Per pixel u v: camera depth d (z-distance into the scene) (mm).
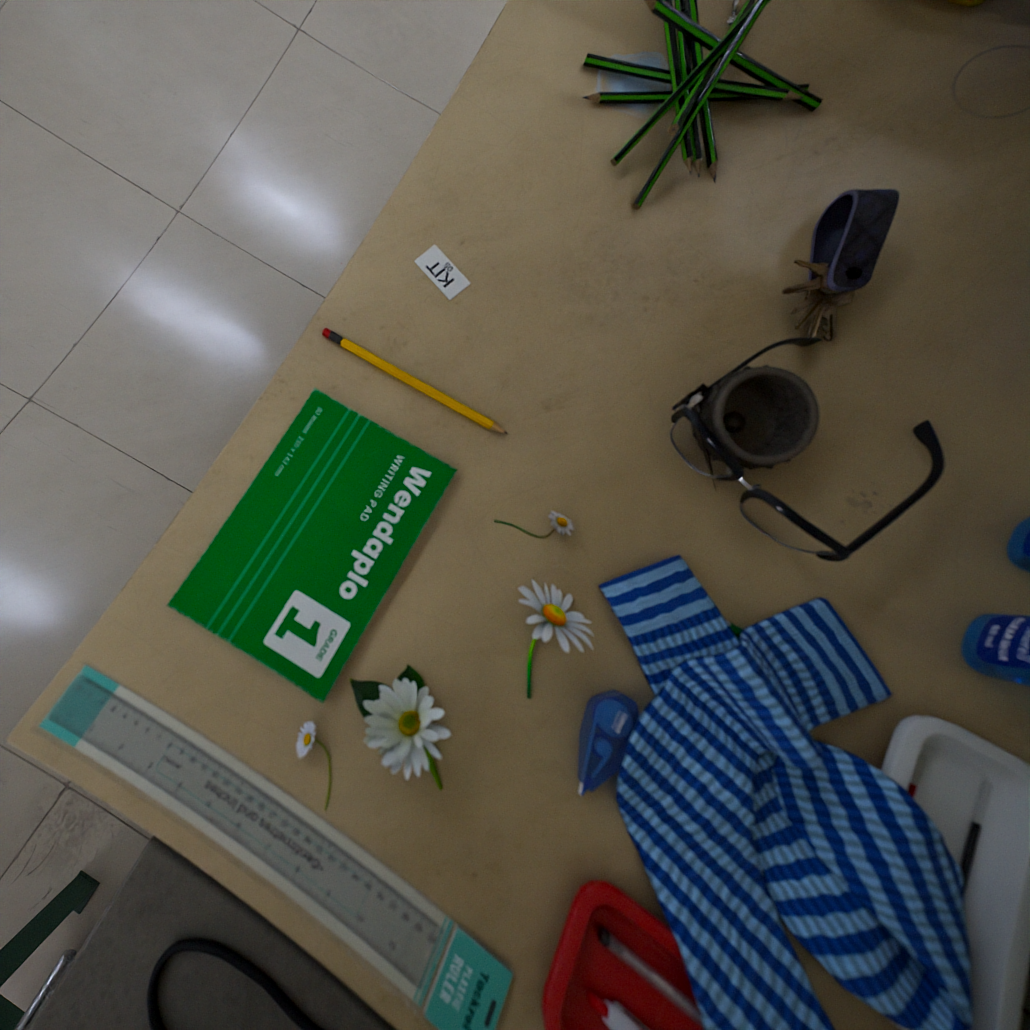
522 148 459
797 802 348
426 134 1332
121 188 1297
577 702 368
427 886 347
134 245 1269
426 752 356
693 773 345
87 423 1180
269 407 412
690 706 355
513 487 399
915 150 452
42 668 1078
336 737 363
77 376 1203
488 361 421
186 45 1372
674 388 416
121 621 379
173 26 1380
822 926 333
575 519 394
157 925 415
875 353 420
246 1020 405
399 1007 337
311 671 365
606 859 351
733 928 335
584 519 394
